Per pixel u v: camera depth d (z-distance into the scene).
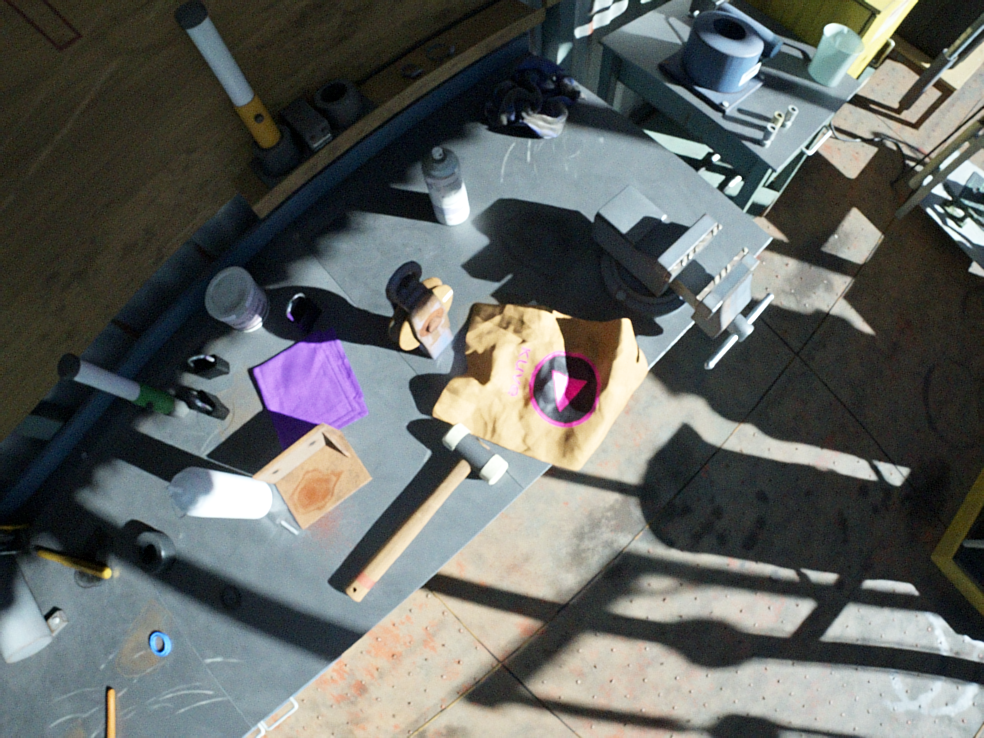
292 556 0.815
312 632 0.780
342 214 0.982
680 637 1.564
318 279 0.946
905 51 1.875
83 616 0.782
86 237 0.603
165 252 0.757
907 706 1.433
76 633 0.774
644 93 1.328
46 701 0.741
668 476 1.709
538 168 0.994
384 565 0.787
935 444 1.685
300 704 1.528
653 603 1.600
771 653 1.527
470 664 1.567
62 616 0.774
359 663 1.571
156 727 0.728
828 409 1.744
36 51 0.413
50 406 0.818
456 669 1.563
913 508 1.626
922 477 1.655
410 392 0.884
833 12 1.141
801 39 1.236
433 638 1.592
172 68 0.531
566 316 0.906
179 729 0.727
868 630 1.519
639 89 1.331
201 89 0.591
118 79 0.487
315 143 0.736
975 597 1.460
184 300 0.891
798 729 1.442
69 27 0.417
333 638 0.778
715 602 1.589
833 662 1.499
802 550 1.618
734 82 1.107
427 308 0.720
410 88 0.779
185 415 0.880
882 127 2.101
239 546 0.820
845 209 1.967
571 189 0.978
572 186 0.980
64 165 0.507
